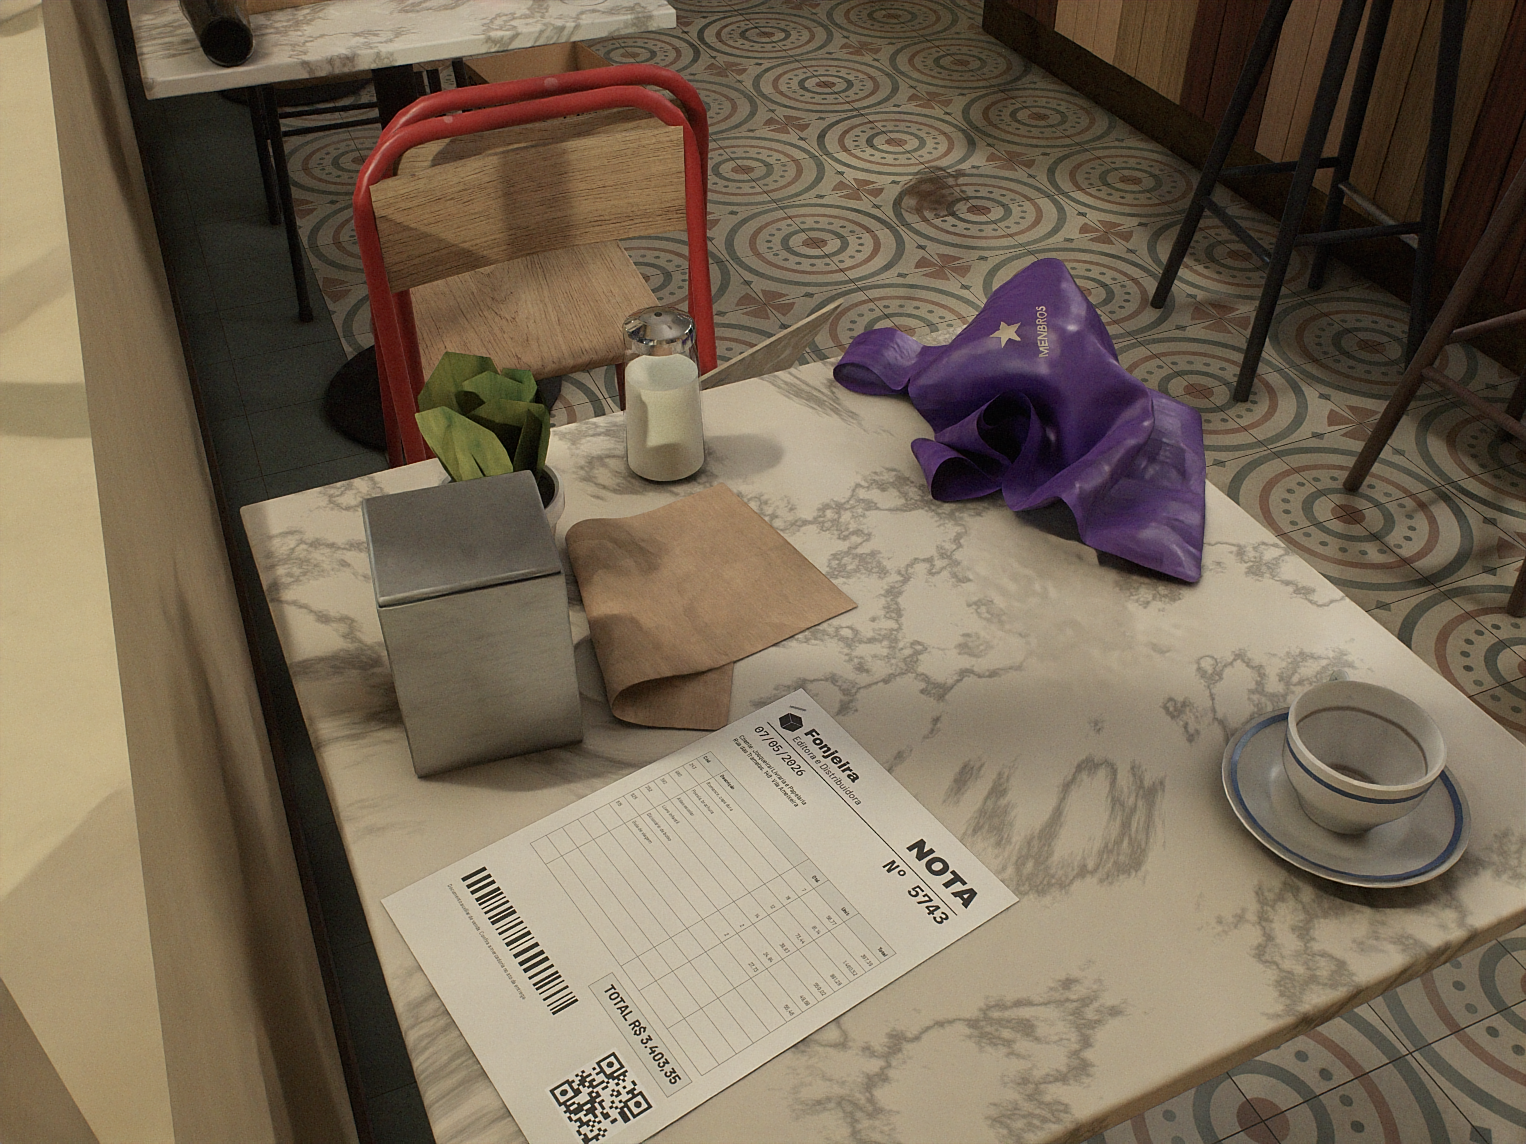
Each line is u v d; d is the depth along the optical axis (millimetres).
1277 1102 1517
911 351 1228
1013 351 1116
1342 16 2219
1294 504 2327
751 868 827
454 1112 711
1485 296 2654
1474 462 2420
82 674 650
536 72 3330
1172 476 1123
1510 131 2498
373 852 837
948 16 4113
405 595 792
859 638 981
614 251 2022
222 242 3019
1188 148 3330
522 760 893
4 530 731
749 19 4085
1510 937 1679
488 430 903
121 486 883
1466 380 2620
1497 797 872
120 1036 508
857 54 3876
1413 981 1632
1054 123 3521
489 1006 756
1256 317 2483
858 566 1040
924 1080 726
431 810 861
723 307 2813
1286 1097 1521
